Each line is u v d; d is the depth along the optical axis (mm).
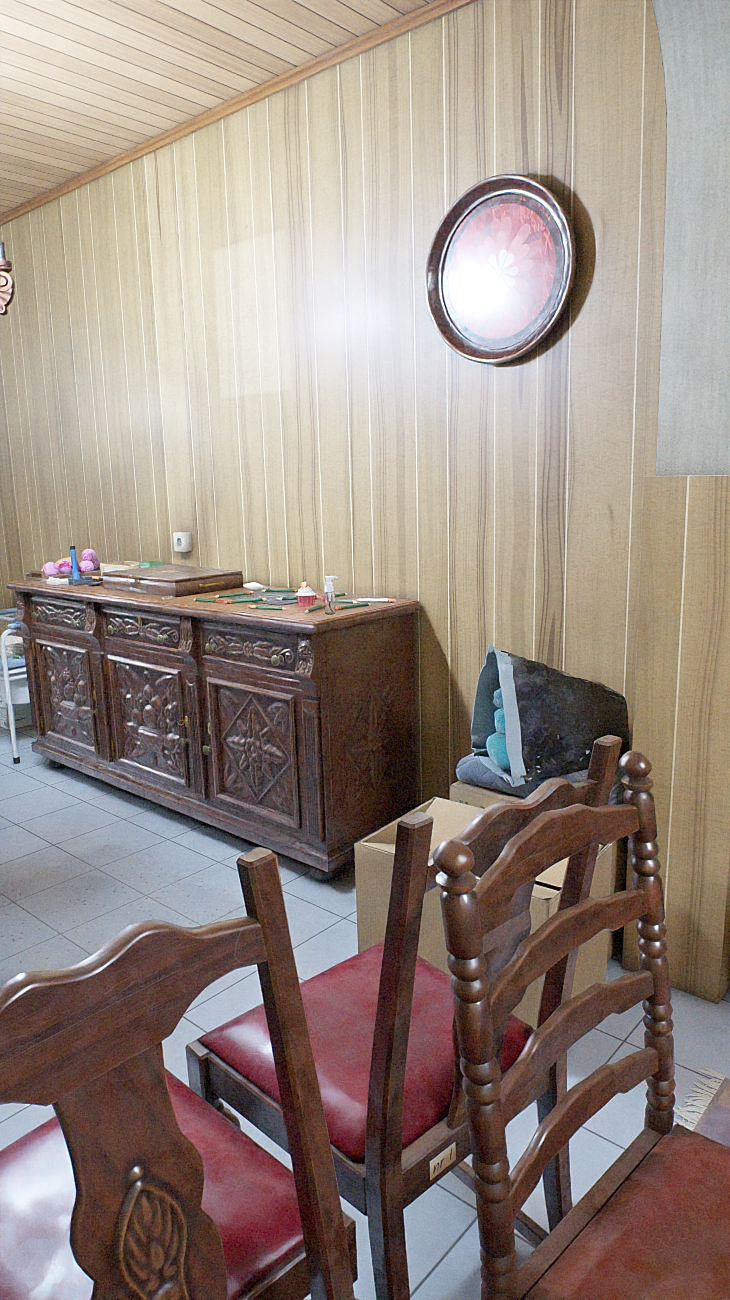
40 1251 903
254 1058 1226
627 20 2071
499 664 2160
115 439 3893
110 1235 666
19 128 3161
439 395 2654
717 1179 964
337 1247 819
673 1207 930
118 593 3218
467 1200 1511
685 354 1861
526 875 891
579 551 2428
